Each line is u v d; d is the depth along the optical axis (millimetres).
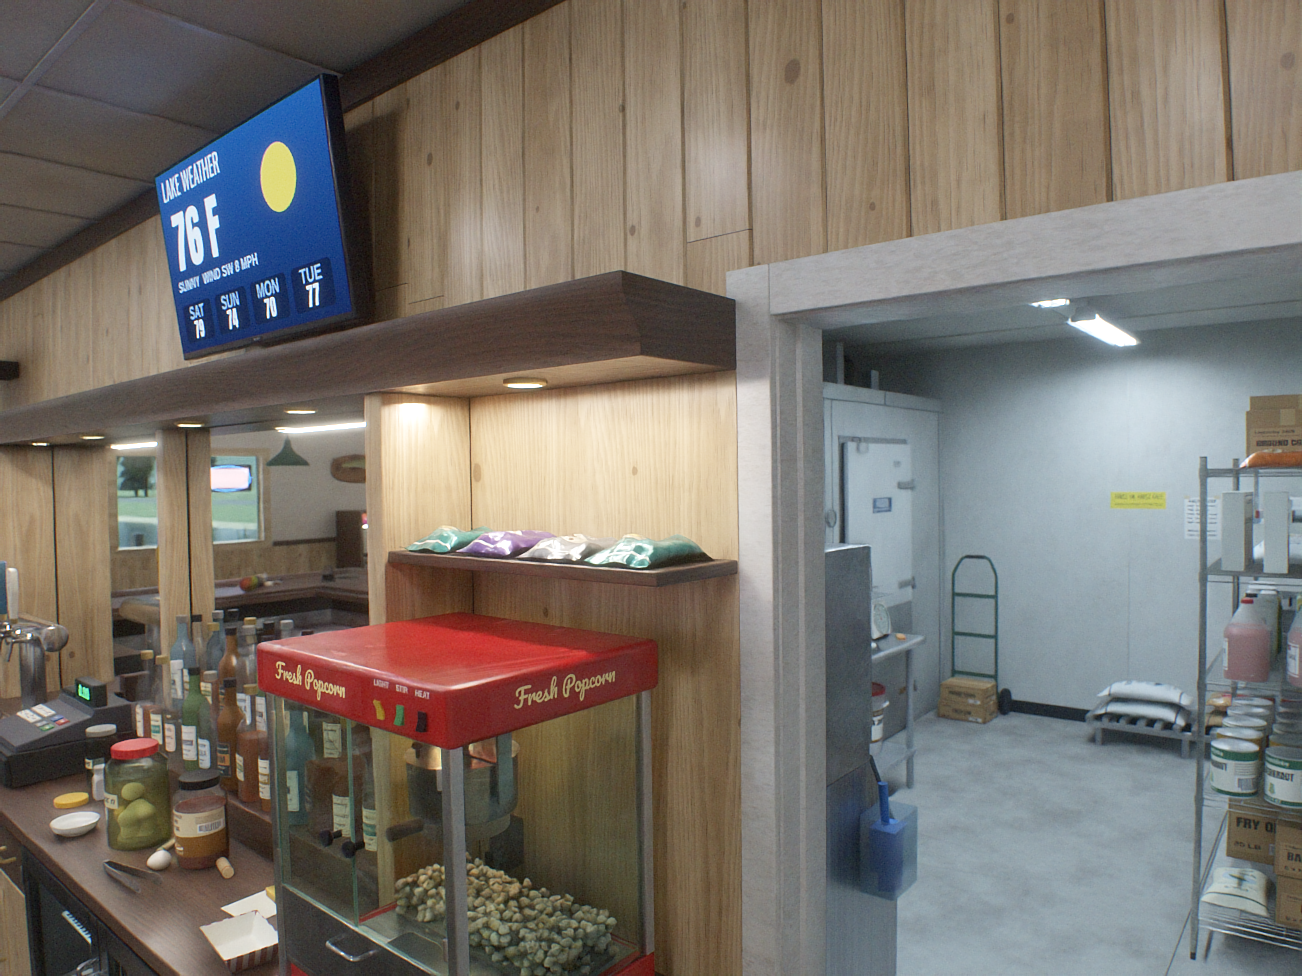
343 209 1982
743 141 1479
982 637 6519
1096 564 6176
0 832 2484
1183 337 5783
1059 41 1150
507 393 1832
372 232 2190
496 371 1489
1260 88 1005
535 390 1778
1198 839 3116
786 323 1465
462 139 1956
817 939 1556
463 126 1953
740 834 1490
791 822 1481
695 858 1553
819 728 1554
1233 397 5603
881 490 5872
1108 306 5058
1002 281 1193
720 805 1516
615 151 1664
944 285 1245
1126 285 1188
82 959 2347
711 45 1516
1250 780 3073
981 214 1227
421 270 2062
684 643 1558
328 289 2059
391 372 1685
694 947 1559
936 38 1260
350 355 1728
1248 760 3072
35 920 2245
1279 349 5427
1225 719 3487
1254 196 998
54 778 2657
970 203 1237
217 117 2478
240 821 2205
